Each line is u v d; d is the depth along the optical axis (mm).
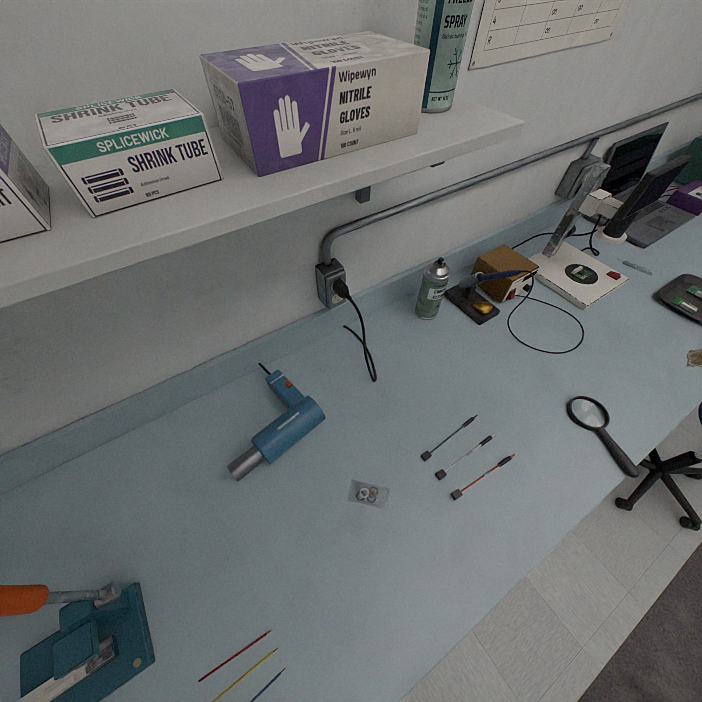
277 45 357
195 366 717
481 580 550
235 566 565
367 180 355
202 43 368
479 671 1121
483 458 675
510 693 1089
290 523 604
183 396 731
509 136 432
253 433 711
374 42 363
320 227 640
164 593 542
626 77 850
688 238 1132
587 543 1348
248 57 326
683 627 1184
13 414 557
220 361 719
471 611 526
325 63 311
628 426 715
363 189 604
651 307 933
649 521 1396
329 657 494
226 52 339
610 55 757
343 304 824
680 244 1111
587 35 671
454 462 670
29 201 265
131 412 677
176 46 358
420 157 373
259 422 727
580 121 873
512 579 551
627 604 1228
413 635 509
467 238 970
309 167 353
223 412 742
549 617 1206
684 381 783
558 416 731
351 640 506
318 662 491
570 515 609
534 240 1131
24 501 630
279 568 562
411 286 943
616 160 1089
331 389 776
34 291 254
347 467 666
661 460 1451
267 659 493
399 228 771
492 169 809
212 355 722
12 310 448
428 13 375
